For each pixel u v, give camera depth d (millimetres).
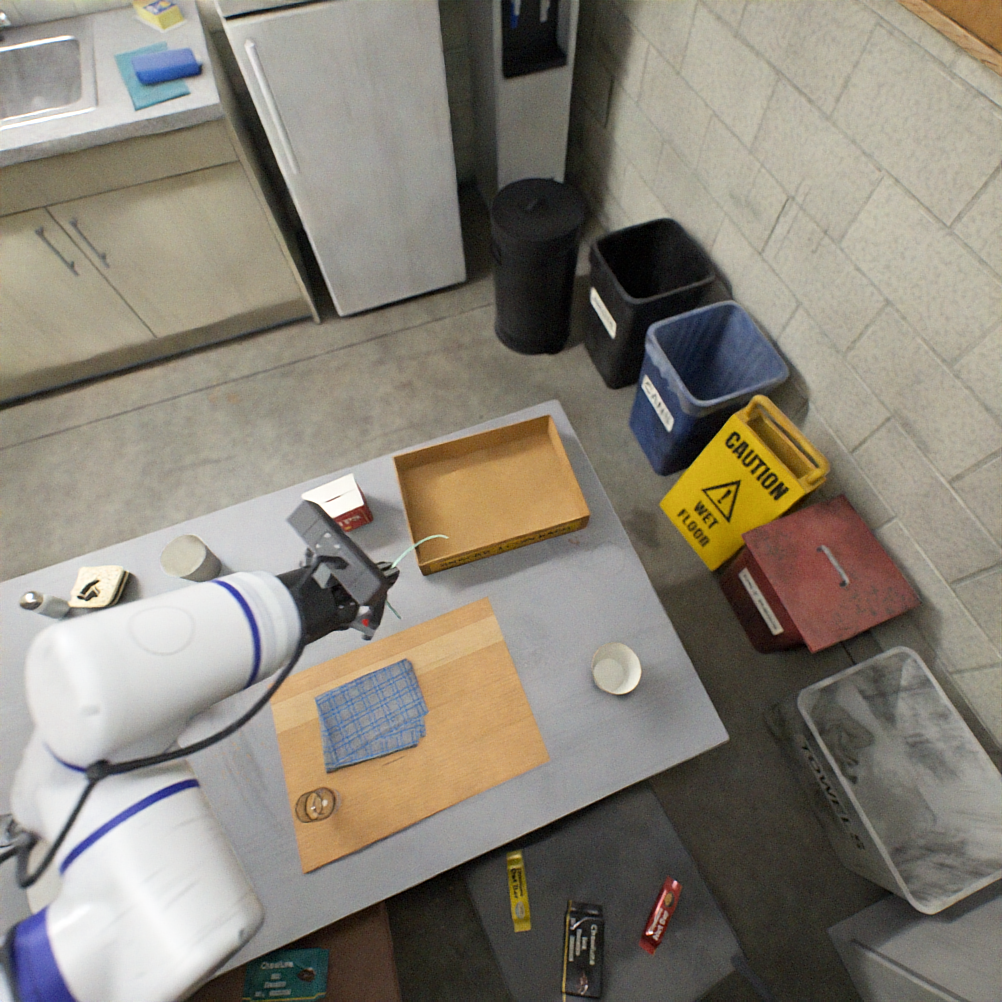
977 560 1304
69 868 407
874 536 1493
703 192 1805
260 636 468
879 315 1343
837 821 1406
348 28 1469
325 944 1046
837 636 1375
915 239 1195
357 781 923
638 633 1034
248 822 902
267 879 868
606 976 1023
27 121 1460
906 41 1086
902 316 1286
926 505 1388
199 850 426
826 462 1366
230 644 445
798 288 1553
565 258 1859
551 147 2293
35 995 357
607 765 936
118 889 395
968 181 1060
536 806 910
